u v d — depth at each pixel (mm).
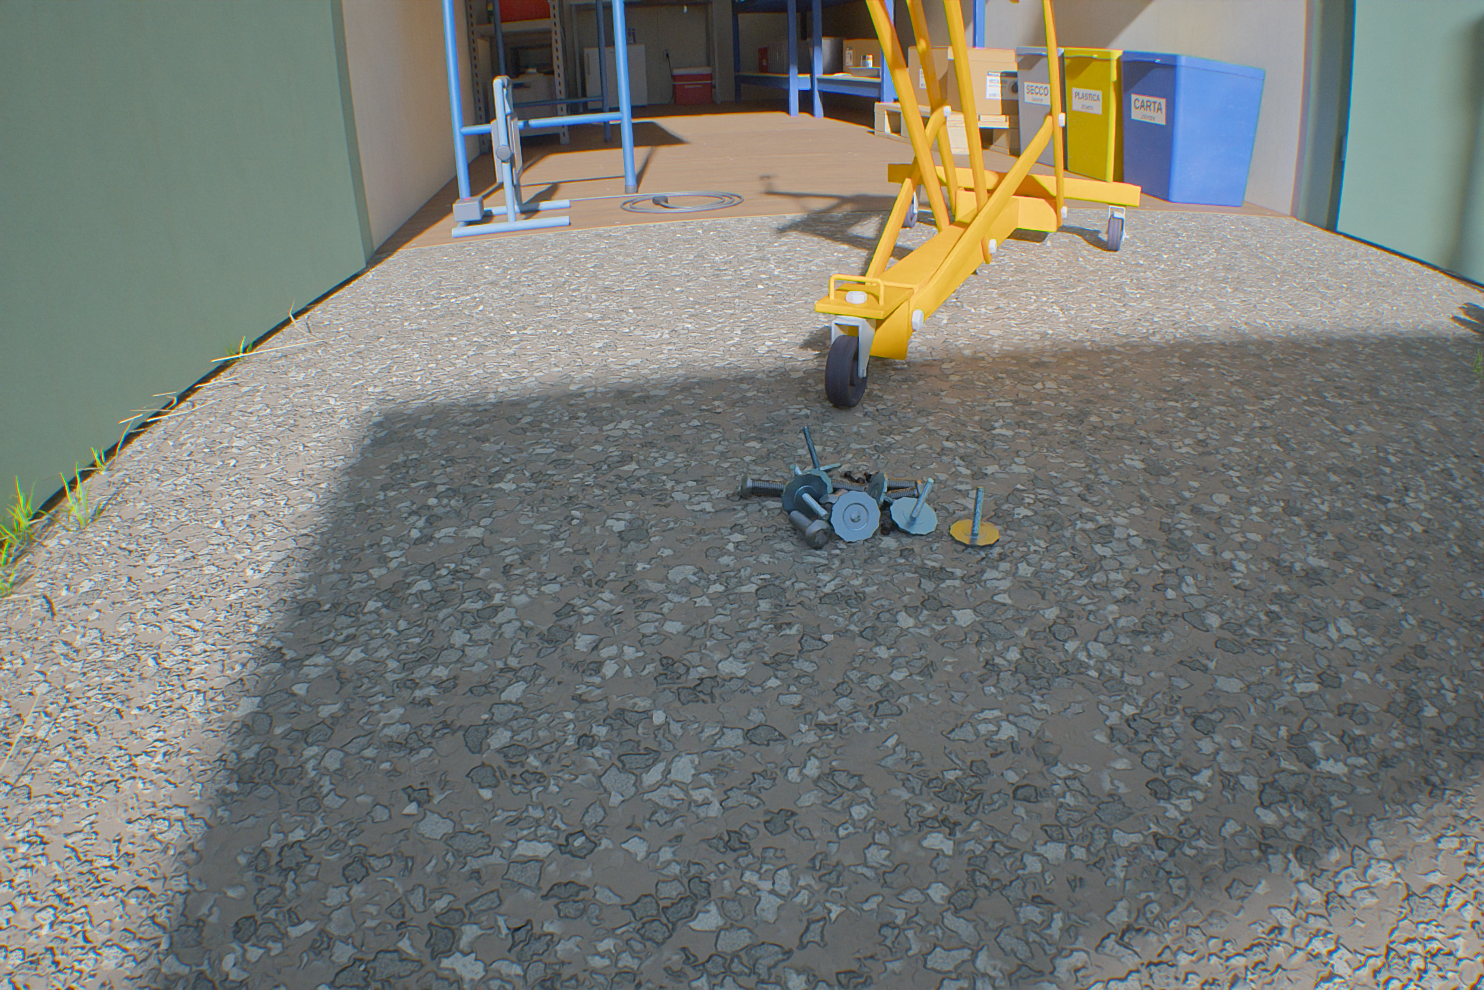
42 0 608
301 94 1206
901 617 534
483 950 331
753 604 553
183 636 528
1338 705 428
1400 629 481
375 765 429
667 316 1132
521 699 477
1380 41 1508
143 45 791
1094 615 525
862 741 440
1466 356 1007
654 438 786
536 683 489
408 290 1352
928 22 4166
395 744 444
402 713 466
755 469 723
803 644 515
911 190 1131
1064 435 766
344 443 807
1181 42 2296
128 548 636
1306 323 1105
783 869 370
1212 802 380
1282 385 879
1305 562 562
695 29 6648
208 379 1020
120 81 761
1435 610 494
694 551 612
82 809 382
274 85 1118
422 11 2274
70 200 709
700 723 457
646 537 631
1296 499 645
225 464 777
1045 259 1403
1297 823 359
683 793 413
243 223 1073
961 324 1070
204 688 481
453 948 331
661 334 1057
